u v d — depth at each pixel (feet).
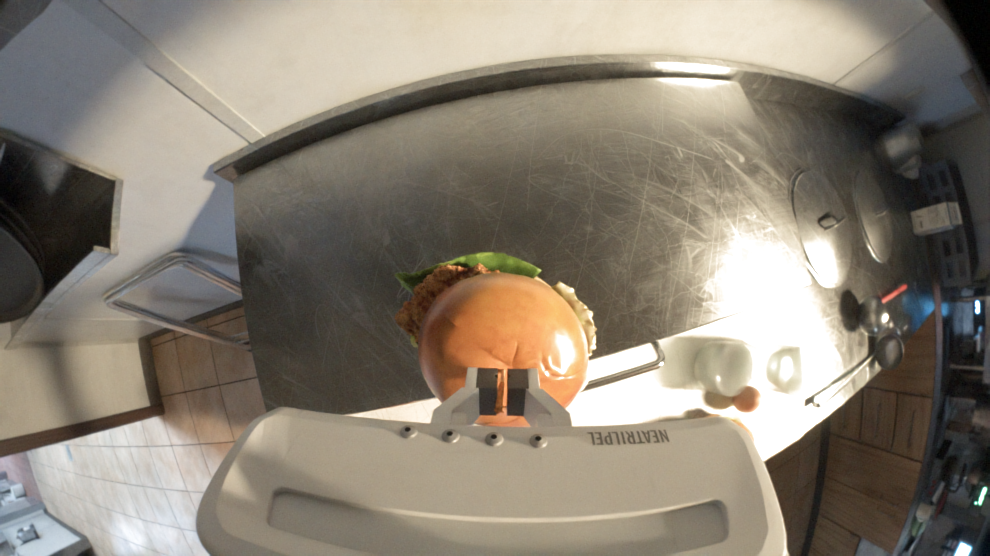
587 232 1.324
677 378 1.475
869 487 2.466
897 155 1.176
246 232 1.388
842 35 0.672
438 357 0.621
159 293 2.822
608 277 1.314
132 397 4.035
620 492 0.289
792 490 4.177
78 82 0.420
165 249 1.978
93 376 3.236
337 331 1.352
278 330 1.364
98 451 4.847
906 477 1.637
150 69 0.623
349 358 1.347
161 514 4.699
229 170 1.360
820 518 3.590
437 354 0.622
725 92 1.314
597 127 1.336
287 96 1.133
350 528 0.273
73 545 3.977
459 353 0.606
